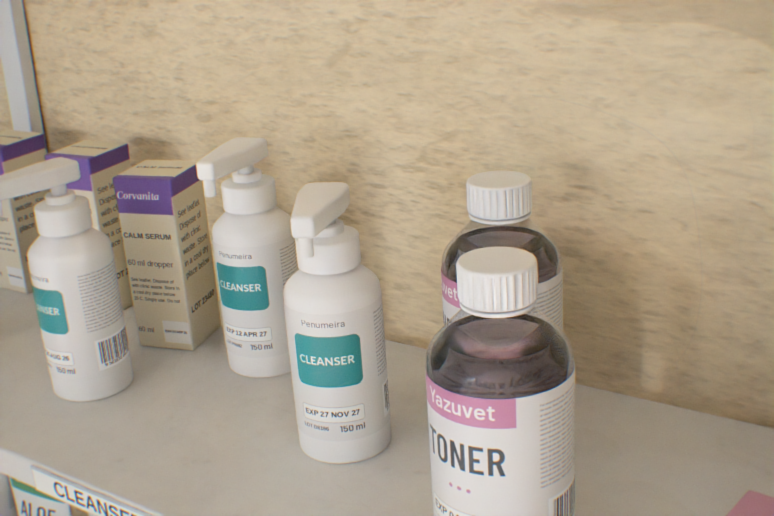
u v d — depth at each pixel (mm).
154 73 744
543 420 419
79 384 620
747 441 538
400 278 679
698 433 549
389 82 634
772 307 544
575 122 574
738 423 555
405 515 498
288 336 535
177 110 743
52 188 598
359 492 519
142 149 777
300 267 523
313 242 514
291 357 538
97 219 717
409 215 658
